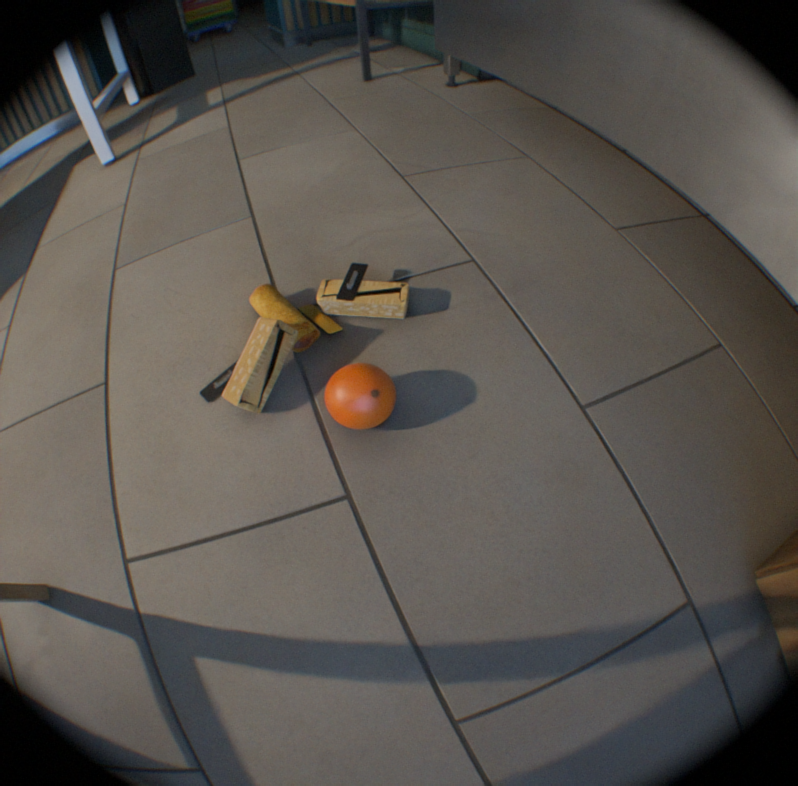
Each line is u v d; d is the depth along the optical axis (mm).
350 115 1016
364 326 610
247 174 866
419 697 364
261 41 1930
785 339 579
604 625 390
